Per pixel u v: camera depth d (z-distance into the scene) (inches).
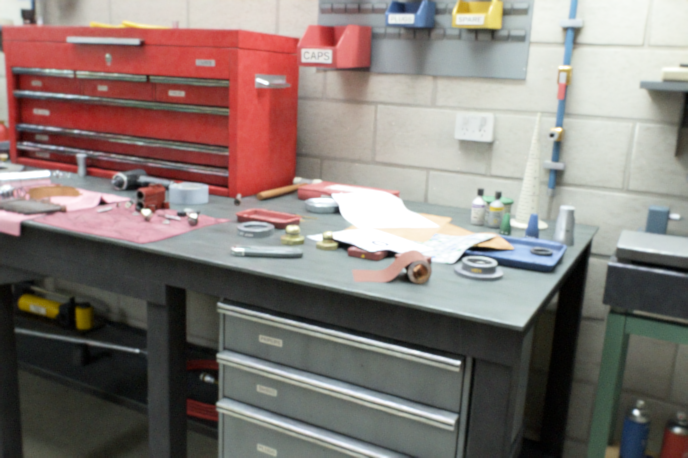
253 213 70.16
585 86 74.83
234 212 72.33
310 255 56.62
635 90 72.57
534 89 77.44
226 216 70.13
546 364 82.63
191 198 74.96
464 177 83.18
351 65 81.33
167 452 60.96
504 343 43.86
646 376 77.41
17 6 114.34
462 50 80.23
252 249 55.19
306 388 53.51
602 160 75.40
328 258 55.98
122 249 58.61
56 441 90.68
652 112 72.19
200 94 81.15
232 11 94.51
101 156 89.34
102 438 91.99
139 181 82.10
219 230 63.81
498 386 44.86
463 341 45.19
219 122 80.59
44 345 101.65
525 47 76.82
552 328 81.48
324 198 79.66
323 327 50.81
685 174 71.77
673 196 72.75
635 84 72.46
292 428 53.57
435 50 81.76
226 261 53.52
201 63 78.74
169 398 59.75
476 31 79.06
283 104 85.99
